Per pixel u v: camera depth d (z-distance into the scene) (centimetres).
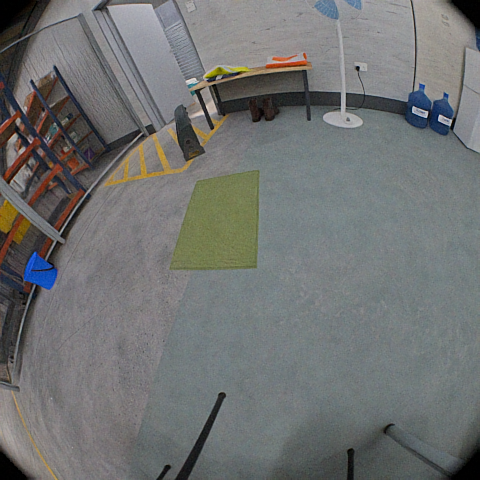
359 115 114.7
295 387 43.0
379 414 28.9
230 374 49.9
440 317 36.3
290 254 67.7
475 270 35.3
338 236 65.9
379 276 53.0
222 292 66.7
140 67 146.0
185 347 58.2
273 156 104.3
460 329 29.5
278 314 57.2
